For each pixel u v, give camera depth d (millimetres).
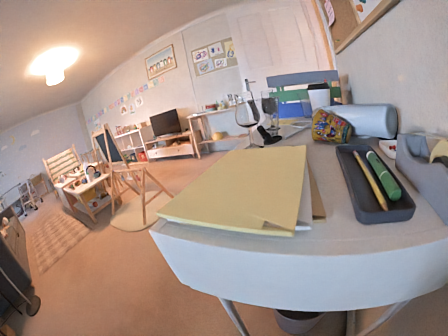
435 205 90
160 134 3316
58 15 703
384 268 98
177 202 221
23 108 1988
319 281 130
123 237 1338
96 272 929
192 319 631
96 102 4204
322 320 490
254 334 520
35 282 646
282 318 412
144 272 952
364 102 521
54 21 739
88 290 753
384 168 167
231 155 355
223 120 3020
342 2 347
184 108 3200
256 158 308
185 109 3201
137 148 3739
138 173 3090
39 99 2290
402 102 253
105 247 1214
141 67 3155
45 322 344
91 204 1795
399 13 125
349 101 730
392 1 114
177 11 1901
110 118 4180
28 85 1454
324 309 149
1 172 1768
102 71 3147
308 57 1531
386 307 219
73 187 1610
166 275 924
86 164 1900
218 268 174
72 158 2853
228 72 2629
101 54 2301
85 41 1584
